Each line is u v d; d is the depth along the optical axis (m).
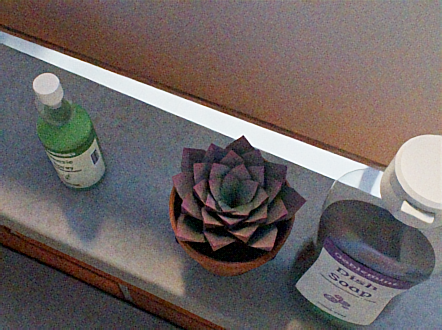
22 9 0.773
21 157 0.499
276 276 0.458
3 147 0.503
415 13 0.515
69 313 0.626
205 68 0.719
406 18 0.524
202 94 0.786
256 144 1.494
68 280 0.642
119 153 0.504
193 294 0.449
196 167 0.385
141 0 0.654
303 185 0.495
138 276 0.455
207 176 0.391
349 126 0.703
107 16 0.708
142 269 0.457
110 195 0.485
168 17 0.661
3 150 0.502
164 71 0.763
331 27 0.570
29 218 0.474
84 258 0.478
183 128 0.518
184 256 0.463
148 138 0.512
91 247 0.464
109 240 0.467
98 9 0.703
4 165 0.495
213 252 0.400
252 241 0.375
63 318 0.623
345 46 0.586
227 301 0.447
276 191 0.378
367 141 0.715
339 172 1.464
